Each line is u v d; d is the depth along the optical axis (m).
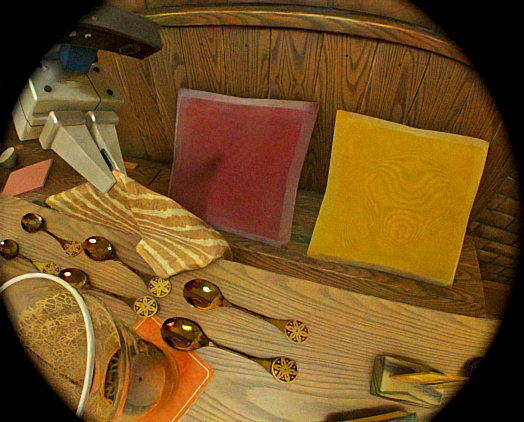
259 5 0.459
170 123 0.699
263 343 0.215
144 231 0.250
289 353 0.210
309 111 0.528
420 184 0.473
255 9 0.431
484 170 0.511
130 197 0.187
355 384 0.191
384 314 0.227
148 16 0.471
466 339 0.204
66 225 0.302
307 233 0.638
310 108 0.531
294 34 0.446
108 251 0.275
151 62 0.570
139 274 0.250
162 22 0.478
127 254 0.274
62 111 0.153
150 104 0.668
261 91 0.556
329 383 0.193
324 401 0.185
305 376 0.198
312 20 0.408
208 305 0.236
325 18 0.399
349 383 0.192
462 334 0.208
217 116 0.548
